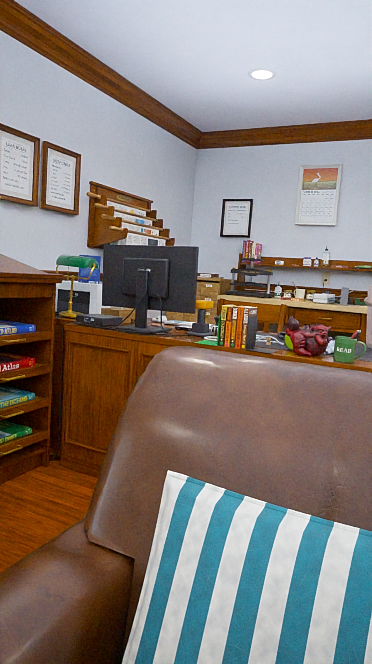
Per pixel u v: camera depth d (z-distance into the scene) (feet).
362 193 13.403
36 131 9.466
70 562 2.332
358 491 2.226
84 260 8.777
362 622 1.670
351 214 13.573
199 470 2.531
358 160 13.391
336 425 2.464
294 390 2.669
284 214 14.440
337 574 1.769
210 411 2.692
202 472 2.521
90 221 11.158
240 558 1.908
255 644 1.749
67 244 10.637
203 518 2.075
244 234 14.980
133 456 2.722
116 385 7.666
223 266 15.456
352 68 9.933
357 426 2.419
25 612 2.003
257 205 14.802
